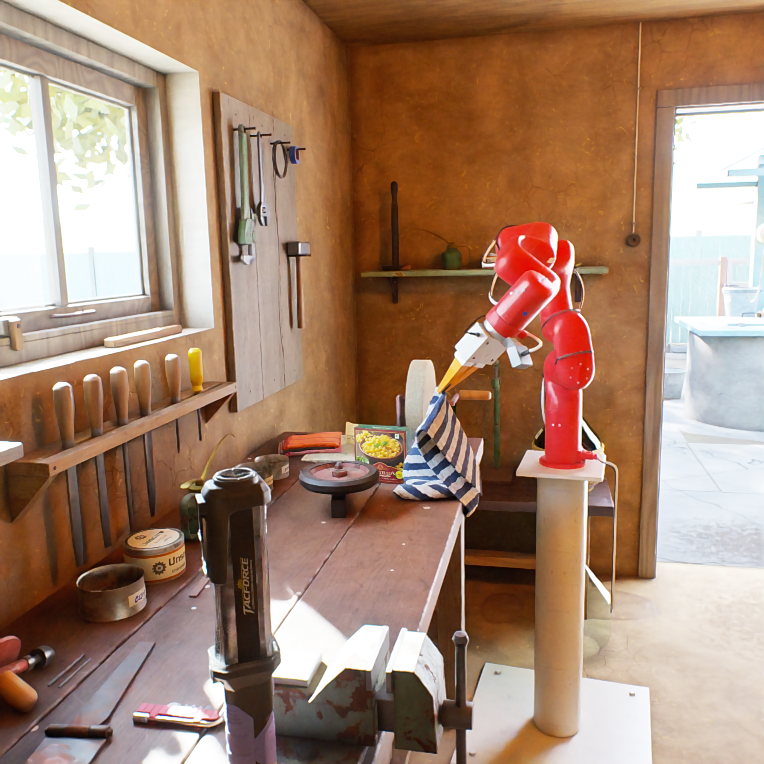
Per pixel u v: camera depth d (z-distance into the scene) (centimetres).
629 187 285.1
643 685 233.1
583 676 238.8
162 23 155.7
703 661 245.7
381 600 114.5
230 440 192.6
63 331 138.1
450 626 210.6
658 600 288.8
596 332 297.1
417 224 305.3
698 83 273.7
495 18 265.8
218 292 184.1
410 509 154.6
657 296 288.2
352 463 160.7
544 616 203.6
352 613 110.6
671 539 347.9
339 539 139.5
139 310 170.2
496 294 303.2
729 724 213.1
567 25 276.1
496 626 271.8
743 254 949.4
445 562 133.3
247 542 63.3
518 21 269.9
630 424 300.3
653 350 292.0
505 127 291.3
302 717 79.5
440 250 305.1
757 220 611.2
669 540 346.8
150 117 172.1
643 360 295.0
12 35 128.5
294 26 235.6
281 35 224.3
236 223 189.0
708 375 563.7
